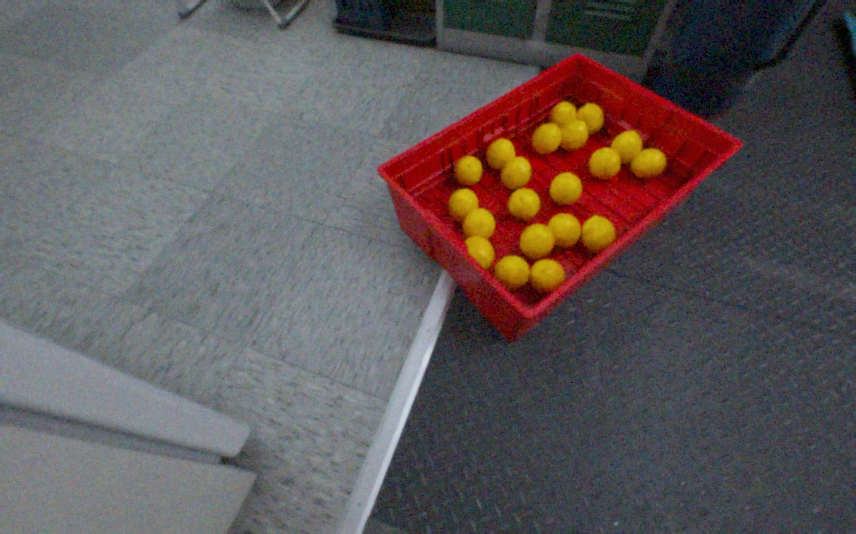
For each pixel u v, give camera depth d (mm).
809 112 1039
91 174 1039
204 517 543
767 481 614
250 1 1425
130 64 1302
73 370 342
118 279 863
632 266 823
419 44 1275
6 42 1412
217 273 860
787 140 990
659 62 1180
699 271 810
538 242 734
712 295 781
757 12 826
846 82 1095
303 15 1417
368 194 959
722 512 596
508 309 651
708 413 668
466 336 759
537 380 710
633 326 755
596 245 751
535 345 744
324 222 920
